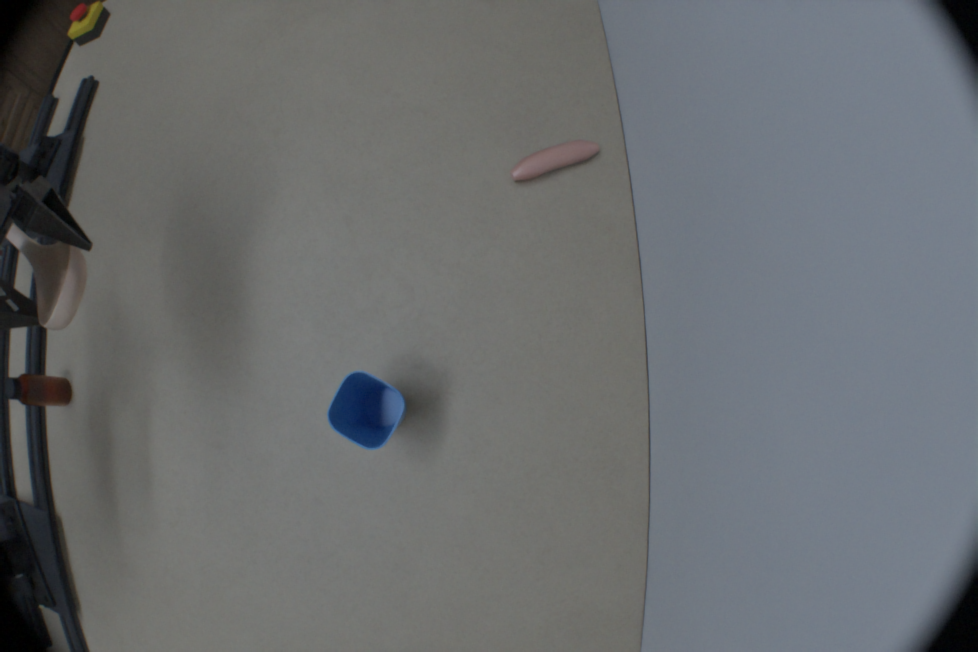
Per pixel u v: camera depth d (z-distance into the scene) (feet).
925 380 0.482
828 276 0.734
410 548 1.697
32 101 3.779
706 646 1.084
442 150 1.921
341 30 2.019
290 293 1.831
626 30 1.722
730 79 1.005
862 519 0.588
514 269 1.853
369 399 1.768
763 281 0.975
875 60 0.503
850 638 0.527
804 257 0.809
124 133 1.946
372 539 1.699
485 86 1.970
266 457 1.737
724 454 1.156
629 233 1.880
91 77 1.913
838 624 0.574
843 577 0.602
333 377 1.787
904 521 0.483
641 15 1.526
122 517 1.671
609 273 1.855
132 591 1.613
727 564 1.063
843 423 0.682
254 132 1.935
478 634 1.644
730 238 1.122
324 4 2.049
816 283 0.774
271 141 1.927
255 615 1.631
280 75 1.981
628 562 1.693
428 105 1.953
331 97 1.959
